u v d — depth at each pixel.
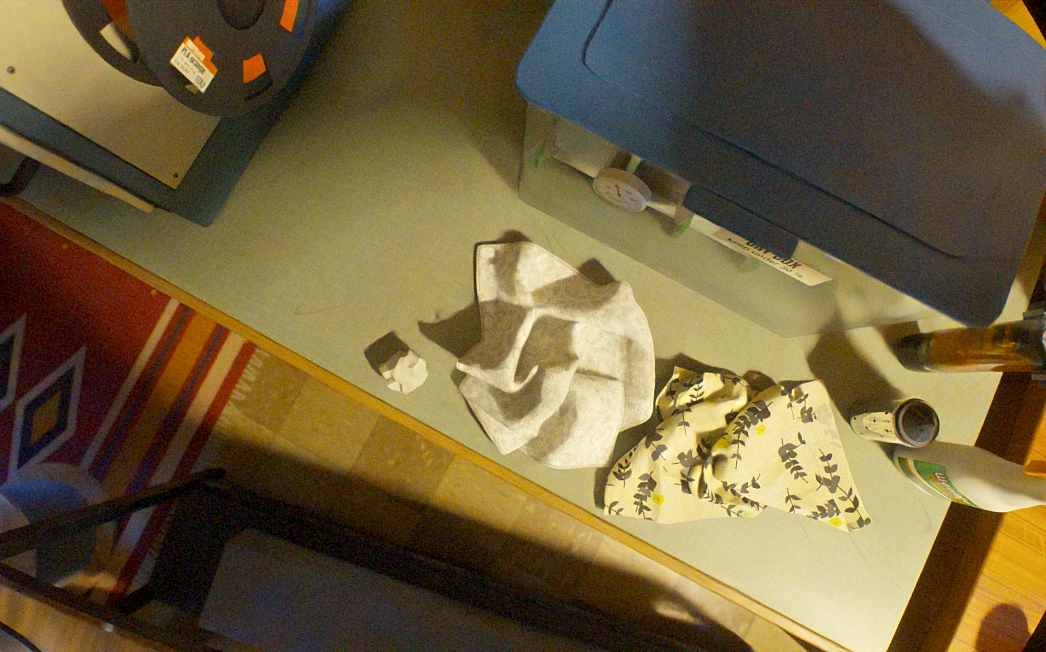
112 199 0.598
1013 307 0.589
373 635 1.022
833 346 0.583
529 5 0.629
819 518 0.549
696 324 0.585
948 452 0.500
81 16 0.332
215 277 0.588
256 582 1.032
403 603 1.030
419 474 1.303
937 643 0.569
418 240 0.594
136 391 1.317
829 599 0.551
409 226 0.596
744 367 0.579
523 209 0.599
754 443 0.543
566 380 0.509
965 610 0.560
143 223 0.595
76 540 1.198
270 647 1.018
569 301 0.569
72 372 1.322
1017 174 0.355
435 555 1.281
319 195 0.600
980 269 0.346
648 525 0.559
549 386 0.504
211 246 0.592
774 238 0.348
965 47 0.364
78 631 0.601
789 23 0.364
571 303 0.564
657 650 1.117
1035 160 0.356
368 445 1.311
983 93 0.359
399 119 0.611
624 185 0.406
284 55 0.450
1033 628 0.555
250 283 0.587
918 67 0.361
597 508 0.561
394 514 1.292
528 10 0.628
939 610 0.588
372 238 0.594
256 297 0.585
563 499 0.563
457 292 0.587
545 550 1.284
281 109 0.596
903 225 0.348
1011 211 0.351
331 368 0.577
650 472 0.547
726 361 0.580
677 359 0.580
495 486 1.301
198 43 0.365
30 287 1.347
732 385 0.557
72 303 1.343
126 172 0.442
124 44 0.384
